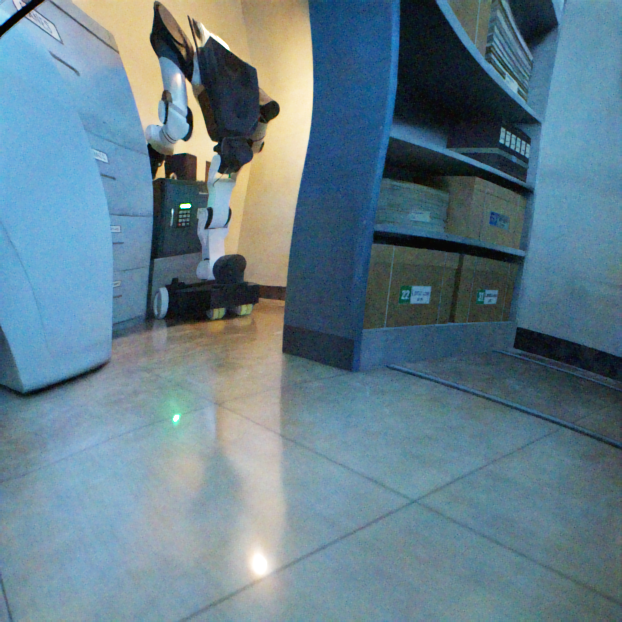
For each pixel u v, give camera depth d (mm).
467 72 1084
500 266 1685
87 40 1429
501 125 1281
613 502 825
